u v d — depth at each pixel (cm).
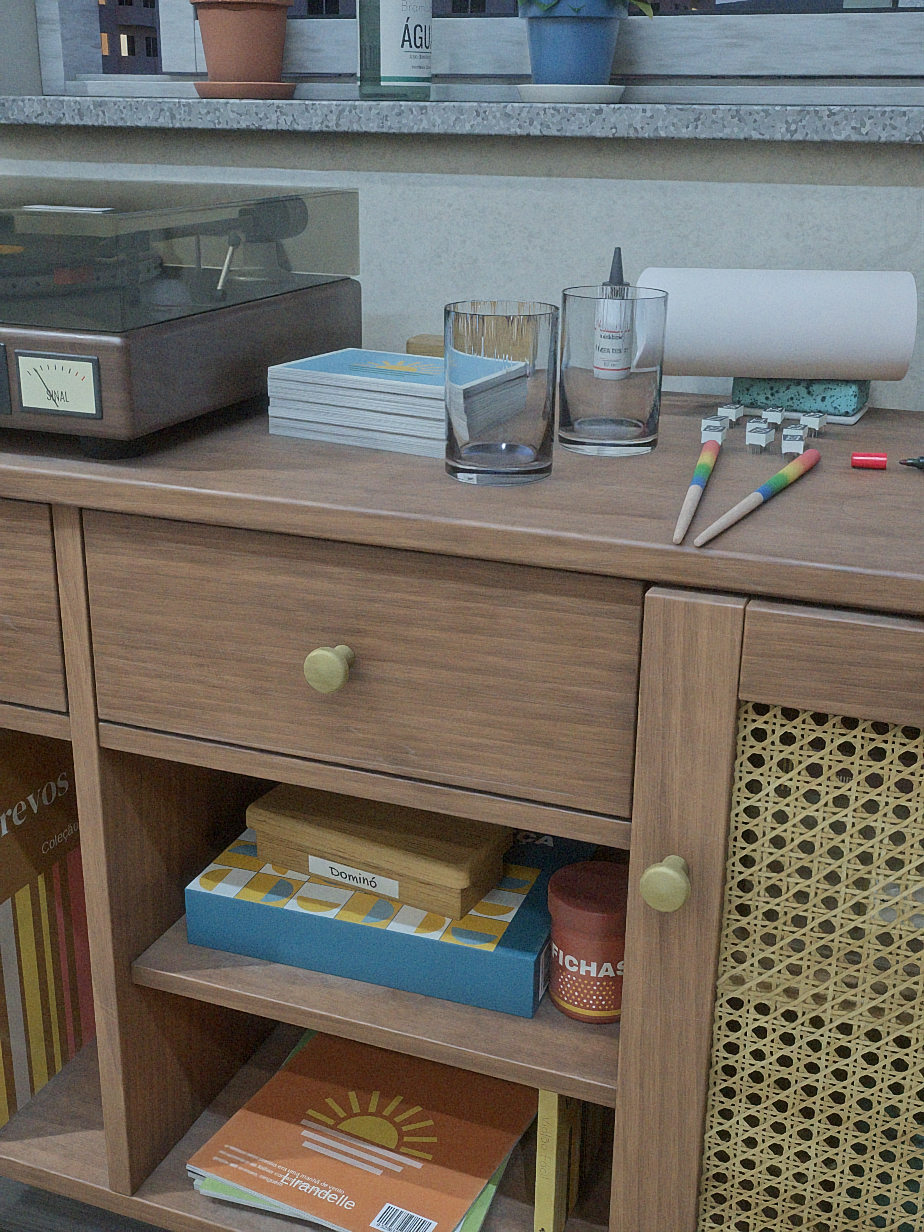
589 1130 107.1
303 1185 104.4
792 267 108.7
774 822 76.6
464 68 121.5
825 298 97.5
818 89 111.1
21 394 87.3
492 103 110.4
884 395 109.1
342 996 97.8
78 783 95.3
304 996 97.7
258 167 122.3
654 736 76.4
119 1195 106.3
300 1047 120.3
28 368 86.5
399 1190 104.0
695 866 77.9
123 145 126.4
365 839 100.0
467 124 111.5
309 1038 121.5
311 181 120.9
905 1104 78.7
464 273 118.4
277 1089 114.4
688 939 79.5
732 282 98.5
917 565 70.7
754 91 112.8
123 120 122.3
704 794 76.4
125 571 88.5
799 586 71.8
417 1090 114.5
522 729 81.6
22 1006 113.3
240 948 102.1
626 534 75.3
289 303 101.8
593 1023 95.1
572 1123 101.5
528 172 113.9
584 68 109.3
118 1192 106.3
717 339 98.3
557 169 113.0
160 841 102.9
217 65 119.7
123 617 89.7
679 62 115.0
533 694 80.6
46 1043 117.1
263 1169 105.9
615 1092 89.1
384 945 97.8
